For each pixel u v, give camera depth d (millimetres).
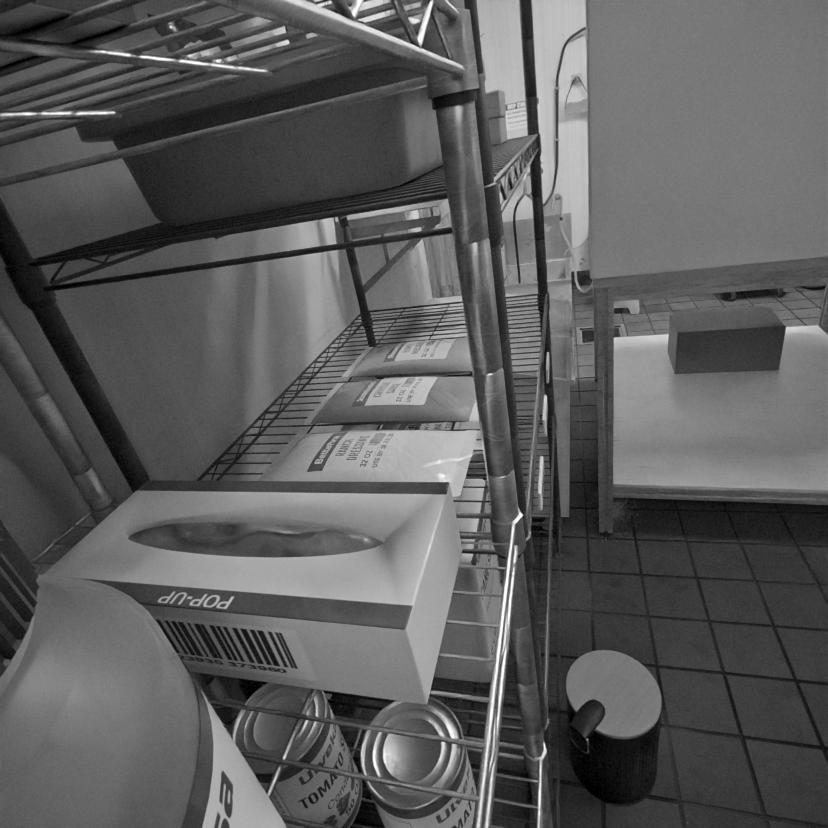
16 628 126
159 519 437
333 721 332
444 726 538
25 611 131
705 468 1628
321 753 557
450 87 301
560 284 3622
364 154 495
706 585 1523
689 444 1751
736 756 1129
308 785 553
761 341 2030
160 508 452
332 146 497
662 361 2314
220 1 88
